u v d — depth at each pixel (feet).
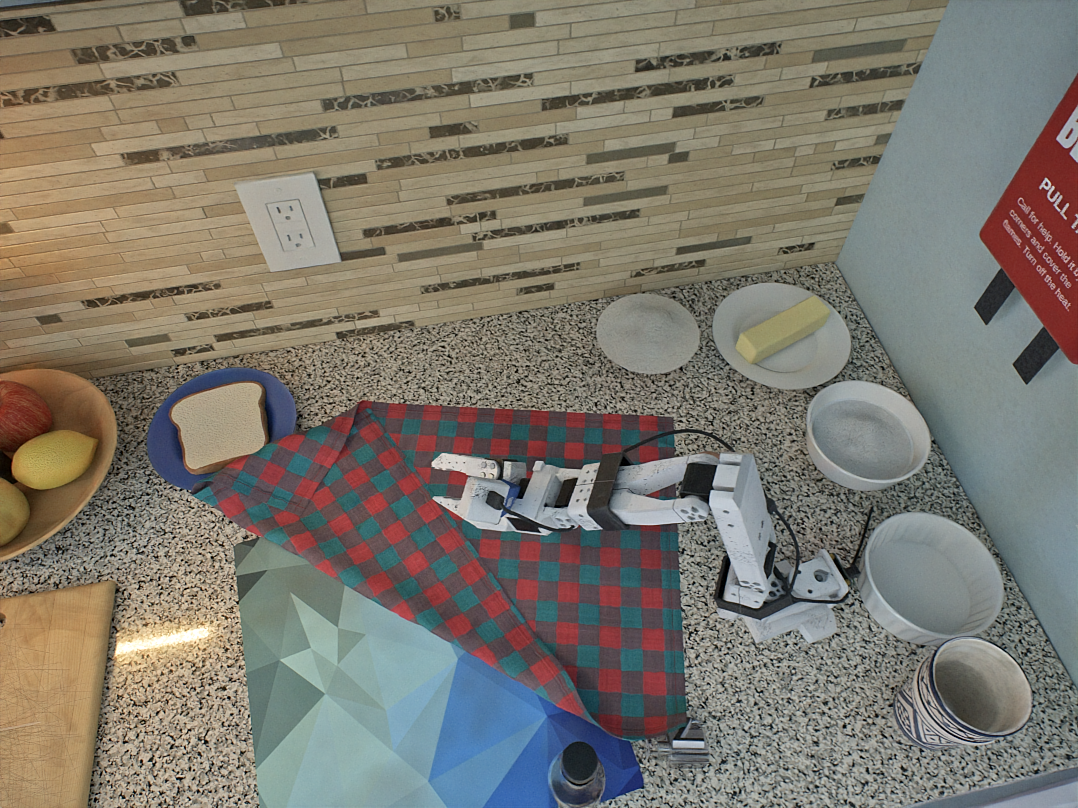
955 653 2.236
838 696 2.435
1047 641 2.524
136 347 3.058
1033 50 2.200
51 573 2.689
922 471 2.878
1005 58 2.307
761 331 3.078
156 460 2.870
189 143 2.384
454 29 2.253
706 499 1.987
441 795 2.283
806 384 3.031
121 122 2.289
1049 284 2.114
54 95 2.181
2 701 2.402
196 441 2.912
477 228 2.896
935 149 2.686
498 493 2.208
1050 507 2.433
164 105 2.269
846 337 3.158
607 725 2.367
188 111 2.299
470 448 2.947
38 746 2.328
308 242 2.767
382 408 3.053
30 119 2.224
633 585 2.639
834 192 3.111
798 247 3.343
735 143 2.805
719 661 2.499
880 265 3.137
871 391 2.868
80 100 2.208
